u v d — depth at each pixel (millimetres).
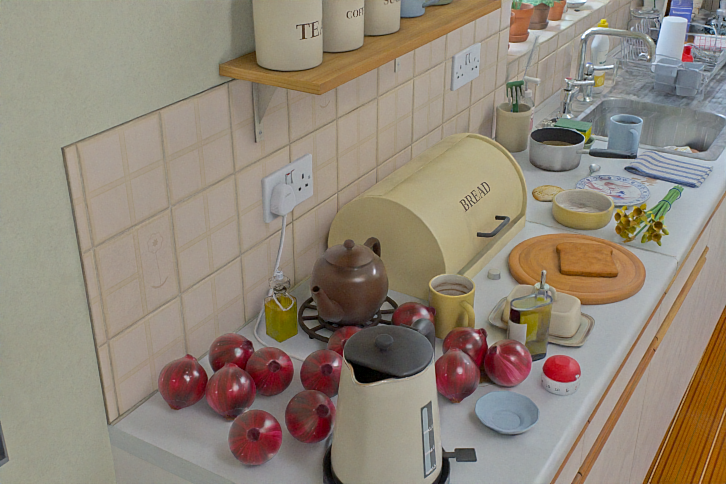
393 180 1723
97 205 1223
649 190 2103
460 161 1827
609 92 2825
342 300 1520
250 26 1427
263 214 1574
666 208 1991
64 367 1255
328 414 1290
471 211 1740
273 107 1524
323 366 1376
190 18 1303
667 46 2810
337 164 1759
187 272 1429
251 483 1247
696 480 2553
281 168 1585
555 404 1407
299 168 1624
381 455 1151
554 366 1421
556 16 2826
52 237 1177
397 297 1697
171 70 1294
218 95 1389
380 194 1656
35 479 1261
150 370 1410
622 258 1801
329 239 1752
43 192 1146
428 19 1627
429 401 1154
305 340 1565
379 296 1543
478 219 1755
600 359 1517
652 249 1874
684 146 2731
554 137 2337
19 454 1223
